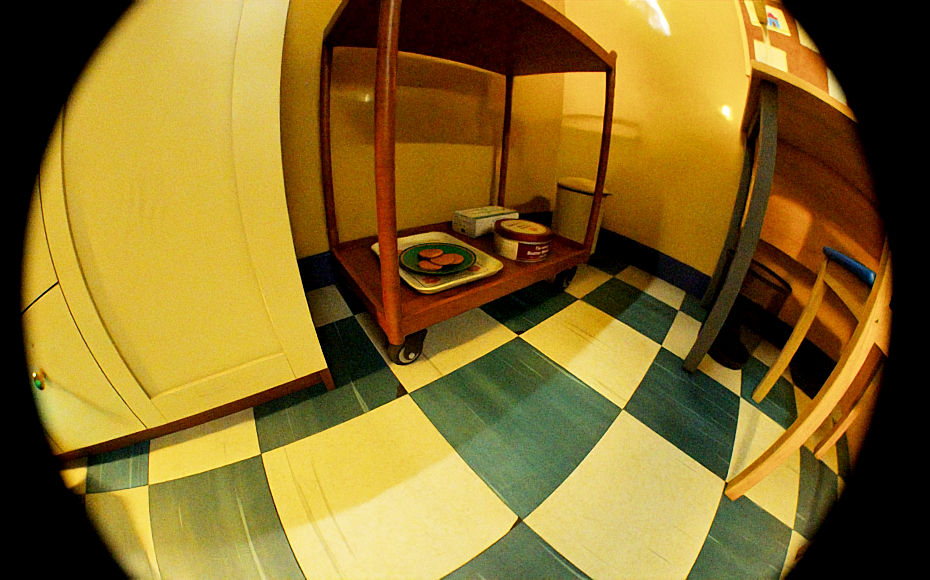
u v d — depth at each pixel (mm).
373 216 812
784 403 314
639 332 650
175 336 230
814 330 351
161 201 167
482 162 971
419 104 716
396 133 725
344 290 743
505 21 349
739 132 480
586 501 288
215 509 199
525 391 489
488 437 401
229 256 257
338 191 706
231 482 252
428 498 305
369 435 390
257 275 286
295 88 482
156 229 174
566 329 661
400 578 196
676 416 396
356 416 421
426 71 666
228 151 204
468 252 693
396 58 241
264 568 154
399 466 347
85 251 91
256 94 188
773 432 264
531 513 283
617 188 1034
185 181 182
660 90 676
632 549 200
